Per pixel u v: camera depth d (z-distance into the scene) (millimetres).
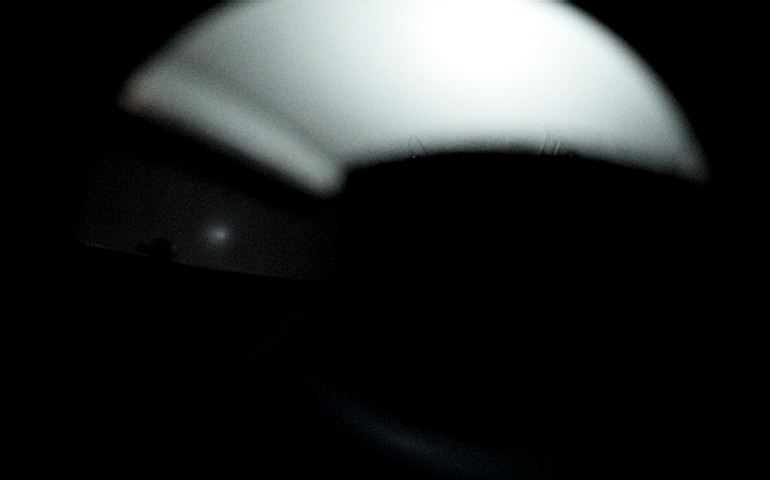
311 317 275
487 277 1336
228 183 181
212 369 930
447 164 526
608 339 114
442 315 1508
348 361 382
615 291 131
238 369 141
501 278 1280
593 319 180
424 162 531
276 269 306
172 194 95
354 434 130
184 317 767
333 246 447
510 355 661
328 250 433
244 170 199
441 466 71
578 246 233
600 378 84
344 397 194
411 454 96
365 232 564
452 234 1384
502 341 917
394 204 711
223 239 198
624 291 107
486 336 1253
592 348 149
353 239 516
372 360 1758
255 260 261
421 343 1475
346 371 377
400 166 600
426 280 1333
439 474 61
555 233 425
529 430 170
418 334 1402
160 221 87
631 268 95
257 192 238
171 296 682
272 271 298
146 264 439
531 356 429
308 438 1486
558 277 401
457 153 451
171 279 129
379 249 657
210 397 84
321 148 61
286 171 66
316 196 366
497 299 1279
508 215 782
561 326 309
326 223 412
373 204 578
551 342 333
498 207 735
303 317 259
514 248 912
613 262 146
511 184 519
